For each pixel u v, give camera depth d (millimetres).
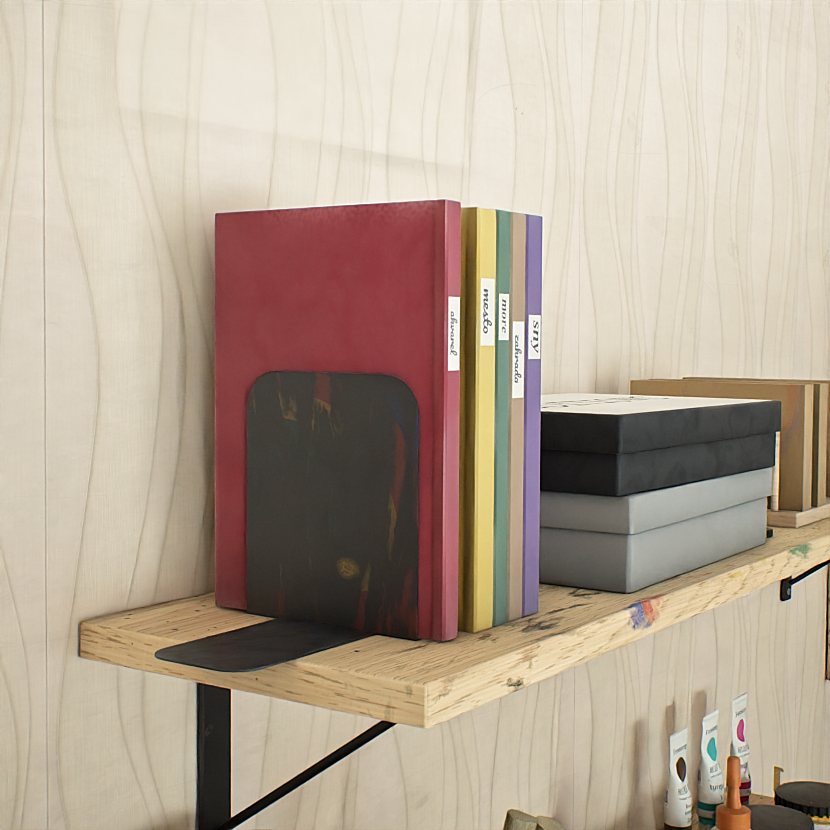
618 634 729
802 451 1060
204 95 767
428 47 950
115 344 718
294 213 695
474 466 672
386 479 665
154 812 752
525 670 646
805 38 1593
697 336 1357
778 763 1595
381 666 608
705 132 1358
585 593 783
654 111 1258
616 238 1202
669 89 1284
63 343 689
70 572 697
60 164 684
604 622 714
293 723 850
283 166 826
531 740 1103
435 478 651
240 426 720
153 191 737
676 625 1337
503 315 687
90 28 697
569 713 1156
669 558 827
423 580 657
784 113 1543
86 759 710
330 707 608
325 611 690
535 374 716
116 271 717
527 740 1097
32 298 672
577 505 794
